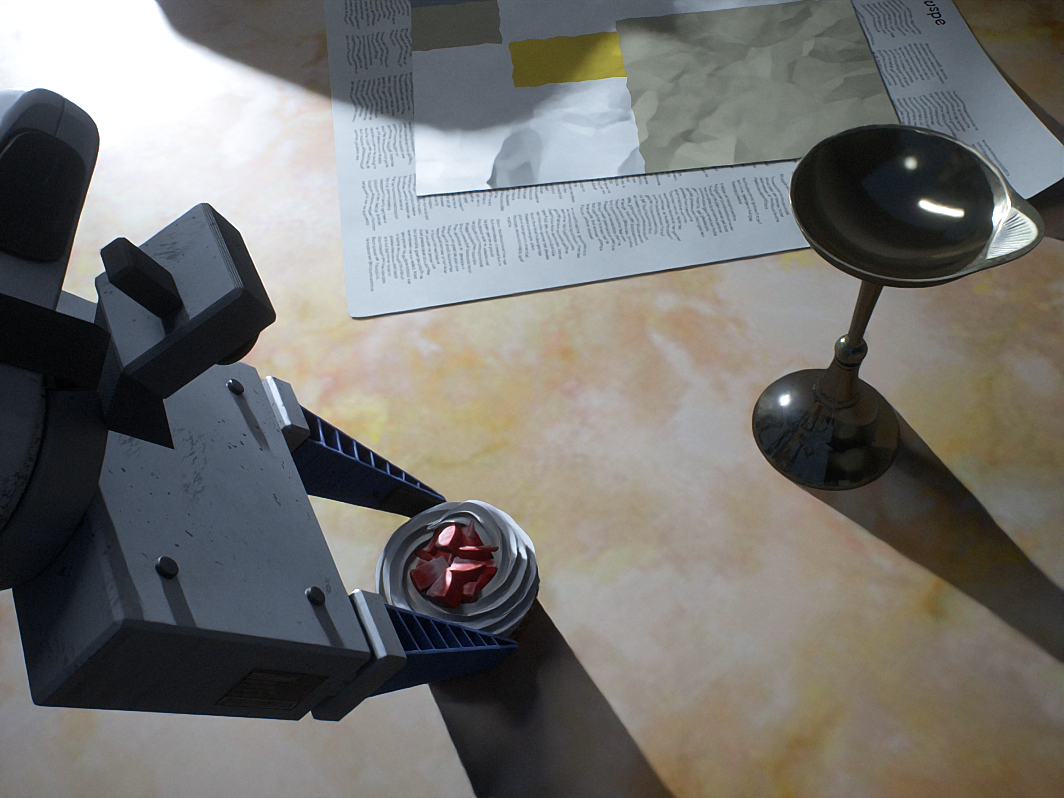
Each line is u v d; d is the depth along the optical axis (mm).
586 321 538
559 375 520
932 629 437
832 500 473
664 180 590
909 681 426
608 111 624
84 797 418
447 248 570
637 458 491
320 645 294
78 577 256
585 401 510
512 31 671
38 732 433
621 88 635
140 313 254
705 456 489
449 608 407
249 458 333
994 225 370
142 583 256
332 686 311
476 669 398
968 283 538
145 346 249
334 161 614
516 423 505
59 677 249
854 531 464
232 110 644
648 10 675
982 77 622
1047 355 511
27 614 263
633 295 546
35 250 244
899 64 634
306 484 399
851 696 423
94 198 607
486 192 593
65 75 670
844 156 394
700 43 654
